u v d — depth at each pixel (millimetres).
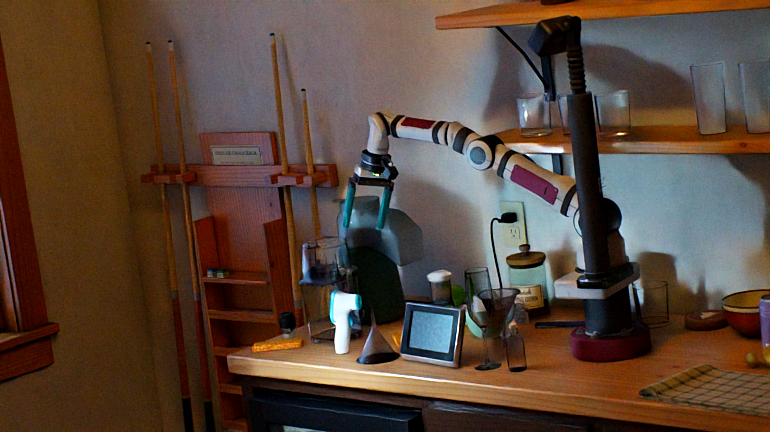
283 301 4657
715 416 3157
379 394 3775
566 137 3802
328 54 4427
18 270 4775
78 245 4958
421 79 4236
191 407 4993
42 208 4858
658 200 3850
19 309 4783
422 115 4259
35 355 4828
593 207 3458
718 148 3487
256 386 4041
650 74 3792
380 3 4271
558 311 4044
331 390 3874
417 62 4233
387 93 4321
